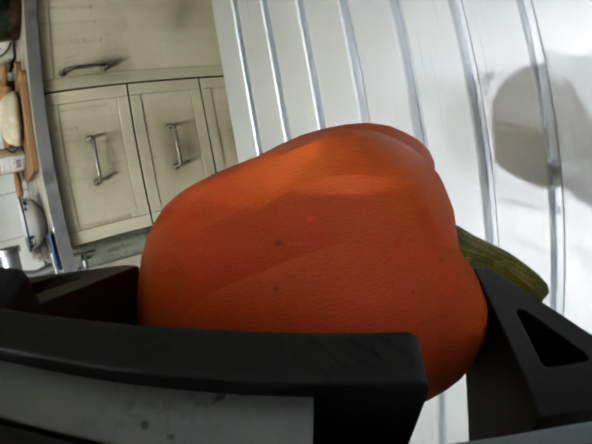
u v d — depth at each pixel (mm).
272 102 415
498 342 80
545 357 78
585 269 219
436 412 337
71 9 932
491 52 238
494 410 77
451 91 268
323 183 78
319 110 374
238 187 83
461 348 77
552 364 77
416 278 76
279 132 417
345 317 74
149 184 1082
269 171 83
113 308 88
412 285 75
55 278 83
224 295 80
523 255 253
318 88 373
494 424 76
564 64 202
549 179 230
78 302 73
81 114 967
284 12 371
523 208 247
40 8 876
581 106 201
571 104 206
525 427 62
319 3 336
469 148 269
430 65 275
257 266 79
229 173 89
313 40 353
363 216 78
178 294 82
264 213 79
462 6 244
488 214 275
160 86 1100
